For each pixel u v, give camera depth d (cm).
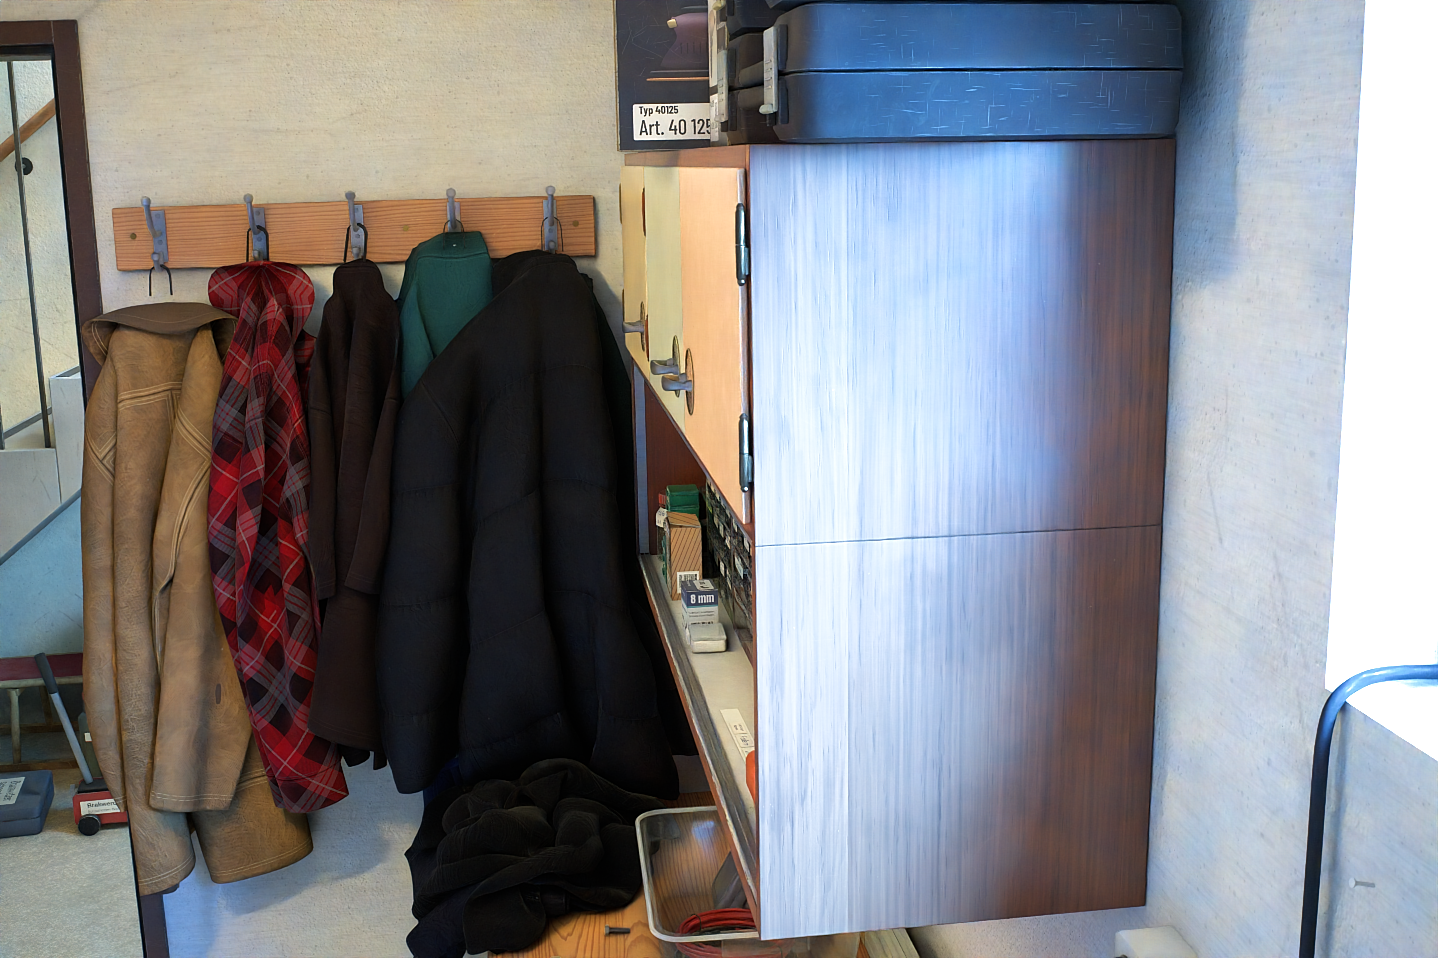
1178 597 120.4
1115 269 117.9
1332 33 93.8
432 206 240.5
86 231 235.0
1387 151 91.9
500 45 238.8
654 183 177.1
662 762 240.8
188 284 239.6
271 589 237.3
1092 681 124.5
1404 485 96.4
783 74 109.6
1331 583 97.2
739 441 117.1
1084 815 126.8
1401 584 97.7
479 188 242.7
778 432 116.9
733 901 217.8
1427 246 93.4
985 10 105.9
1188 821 120.3
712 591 197.0
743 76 127.1
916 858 125.5
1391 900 91.6
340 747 243.9
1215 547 113.5
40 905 383.8
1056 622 123.1
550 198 235.3
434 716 233.7
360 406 233.1
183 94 233.9
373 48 236.3
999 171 115.2
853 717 122.3
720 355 127.3
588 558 227.9
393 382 233.6
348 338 237.8
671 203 159.8
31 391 488.9
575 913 222.9
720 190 122.8
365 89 237.4
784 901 124.7
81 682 471.7
